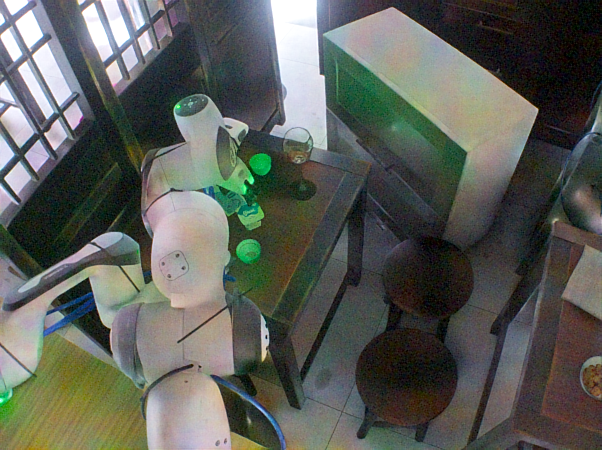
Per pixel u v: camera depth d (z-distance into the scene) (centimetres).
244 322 63.4
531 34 194.2
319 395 178.4
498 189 181.1
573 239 126.2
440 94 156.9
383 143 184.4
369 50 172.3
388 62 167.8
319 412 174.6
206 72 174.6
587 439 96.0
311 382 181.4
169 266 62.2
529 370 106.8
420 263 157.0
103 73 126.3
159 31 250.1
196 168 89.4
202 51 167.4
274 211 137.5
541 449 120.4
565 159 236.7
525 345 183.3
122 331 61.5
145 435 106.3
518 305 162.7
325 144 250.2
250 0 188.9
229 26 181.7
